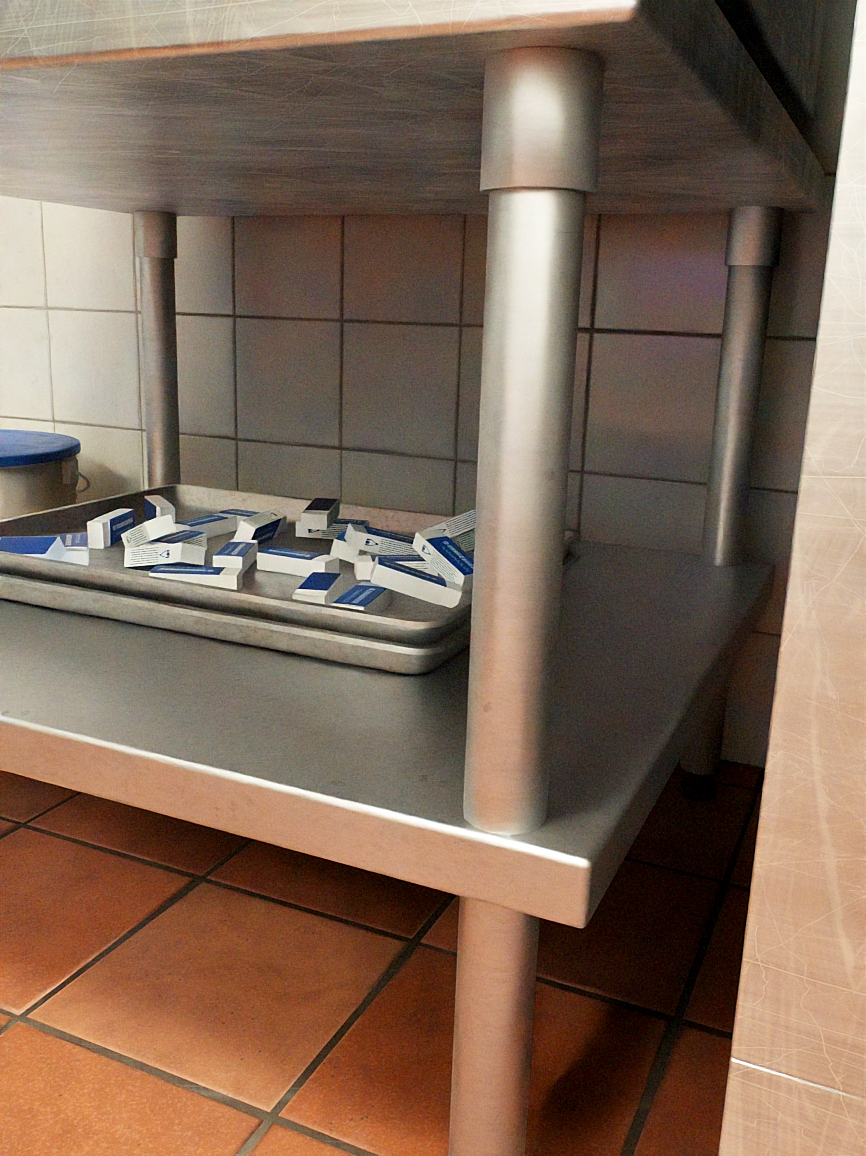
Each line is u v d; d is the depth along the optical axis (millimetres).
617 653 740
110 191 986
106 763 566
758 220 928
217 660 699
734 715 1157
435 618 661
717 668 744
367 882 904
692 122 537
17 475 1211
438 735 588
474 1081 516
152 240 1199
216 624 727
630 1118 649
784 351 1054
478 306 1178
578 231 422
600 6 356
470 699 478
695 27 429
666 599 885
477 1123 521
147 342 1235
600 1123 644
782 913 353
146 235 1199
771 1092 369
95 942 807
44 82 491
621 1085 677
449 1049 704
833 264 304
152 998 746
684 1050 710
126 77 473
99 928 825
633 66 420
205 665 688
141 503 1058
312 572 797
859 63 290
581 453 1165
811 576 325
